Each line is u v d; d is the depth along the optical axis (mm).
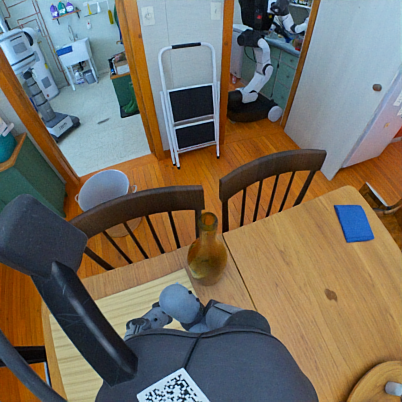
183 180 1664
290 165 621
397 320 396
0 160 831
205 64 1198
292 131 1925
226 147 1898
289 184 704
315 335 410
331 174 1607
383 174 1758
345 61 1023
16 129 979
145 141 1968
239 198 1561
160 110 1391
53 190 1310
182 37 989
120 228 1269
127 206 504
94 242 1349
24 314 1006
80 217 455
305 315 441
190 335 57
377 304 434
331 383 335
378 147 1558
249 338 52
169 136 1501
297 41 1645
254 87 1915
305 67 1395
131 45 927
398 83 849
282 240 562
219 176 1687
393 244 536
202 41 1049
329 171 1620
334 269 505
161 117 1446
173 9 823
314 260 524
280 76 1987
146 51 991
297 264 520
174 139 1499
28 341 906
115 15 1931
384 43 705
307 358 379
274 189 699
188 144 1571
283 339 412
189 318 109
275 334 420
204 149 1880
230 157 1821
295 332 419
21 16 1756
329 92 1290
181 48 1050
